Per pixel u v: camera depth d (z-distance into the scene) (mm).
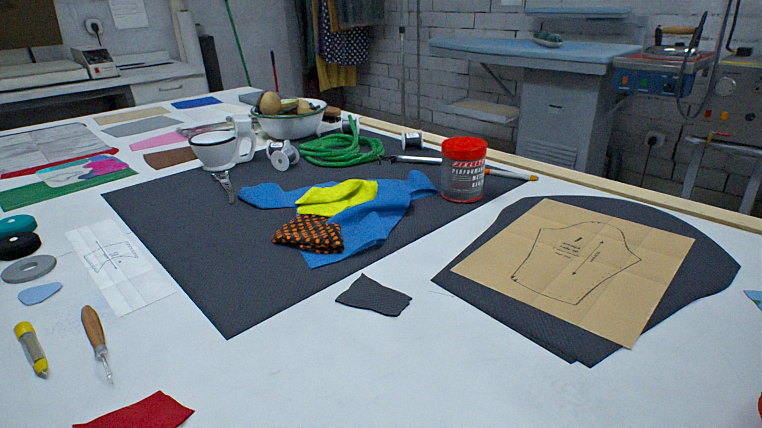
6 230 711
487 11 2998
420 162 938
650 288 535
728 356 441
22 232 697
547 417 388
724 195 2323
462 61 3280
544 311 507
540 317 499
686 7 2193
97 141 1190
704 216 683
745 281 545
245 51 3668
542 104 2395
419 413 397
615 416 386
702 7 2147
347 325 504
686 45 1913
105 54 2609
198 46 3171
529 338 473
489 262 599
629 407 394
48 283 604
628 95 2162
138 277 607
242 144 1119
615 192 773
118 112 1487
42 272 620
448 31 3284
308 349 473
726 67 1757
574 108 2272
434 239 665
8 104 2314
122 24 3040
